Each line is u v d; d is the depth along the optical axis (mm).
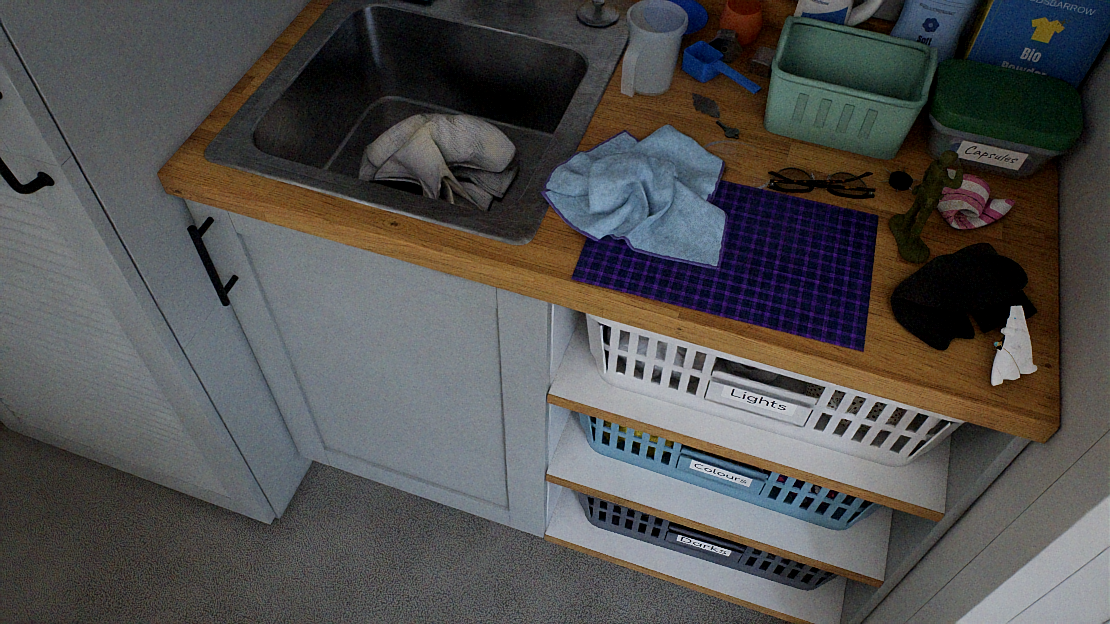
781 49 1138
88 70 982
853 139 1176
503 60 1376
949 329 1003
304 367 1508
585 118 1218
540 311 1134
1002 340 965
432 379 1388
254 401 1569
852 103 1129
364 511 1825
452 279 1145
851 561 1417
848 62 1233
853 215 1121
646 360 1207
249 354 1506
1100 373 885
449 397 1415
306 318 1372
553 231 1096
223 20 1188
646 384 1264
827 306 1031
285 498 1808
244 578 1734
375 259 1168
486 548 1782
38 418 1770
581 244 1084
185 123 1172
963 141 1138
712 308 1026
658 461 1465
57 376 1535
